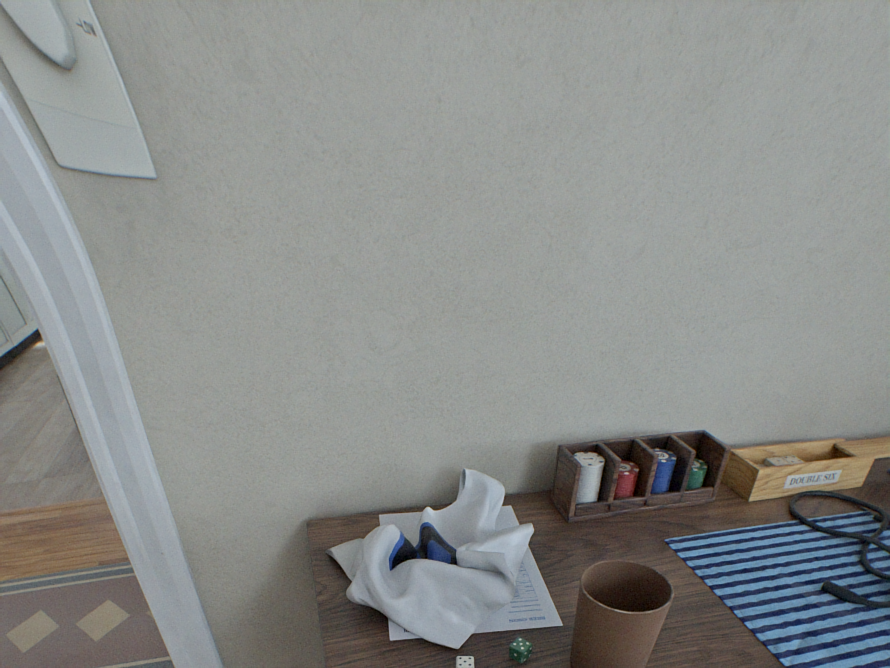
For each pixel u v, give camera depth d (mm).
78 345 548
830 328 736
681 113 557
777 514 720
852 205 651
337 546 656
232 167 501
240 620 814
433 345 641
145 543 699
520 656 517
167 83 470
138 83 468
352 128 503
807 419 820
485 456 742
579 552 659
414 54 488
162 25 458
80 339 545
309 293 580
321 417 663
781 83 571
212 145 490
